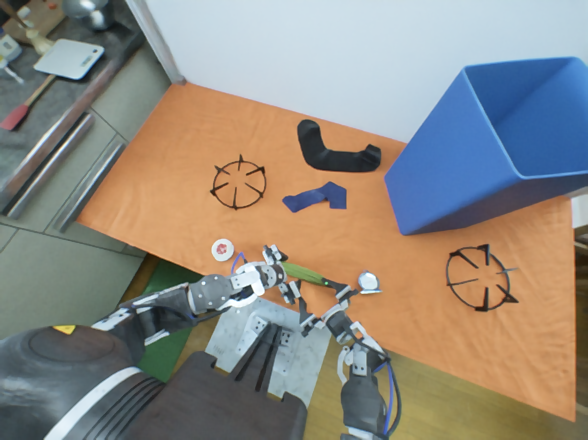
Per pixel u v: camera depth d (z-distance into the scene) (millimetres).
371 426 313
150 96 966
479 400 1120
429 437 1078
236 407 174
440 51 489
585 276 1298
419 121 668
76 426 133
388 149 754
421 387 1146
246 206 692
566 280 606
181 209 701
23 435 128
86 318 1055
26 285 762
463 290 605
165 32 699
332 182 705
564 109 405
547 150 440
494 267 622
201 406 158
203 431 136
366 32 508
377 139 768
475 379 539
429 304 596
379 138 769
